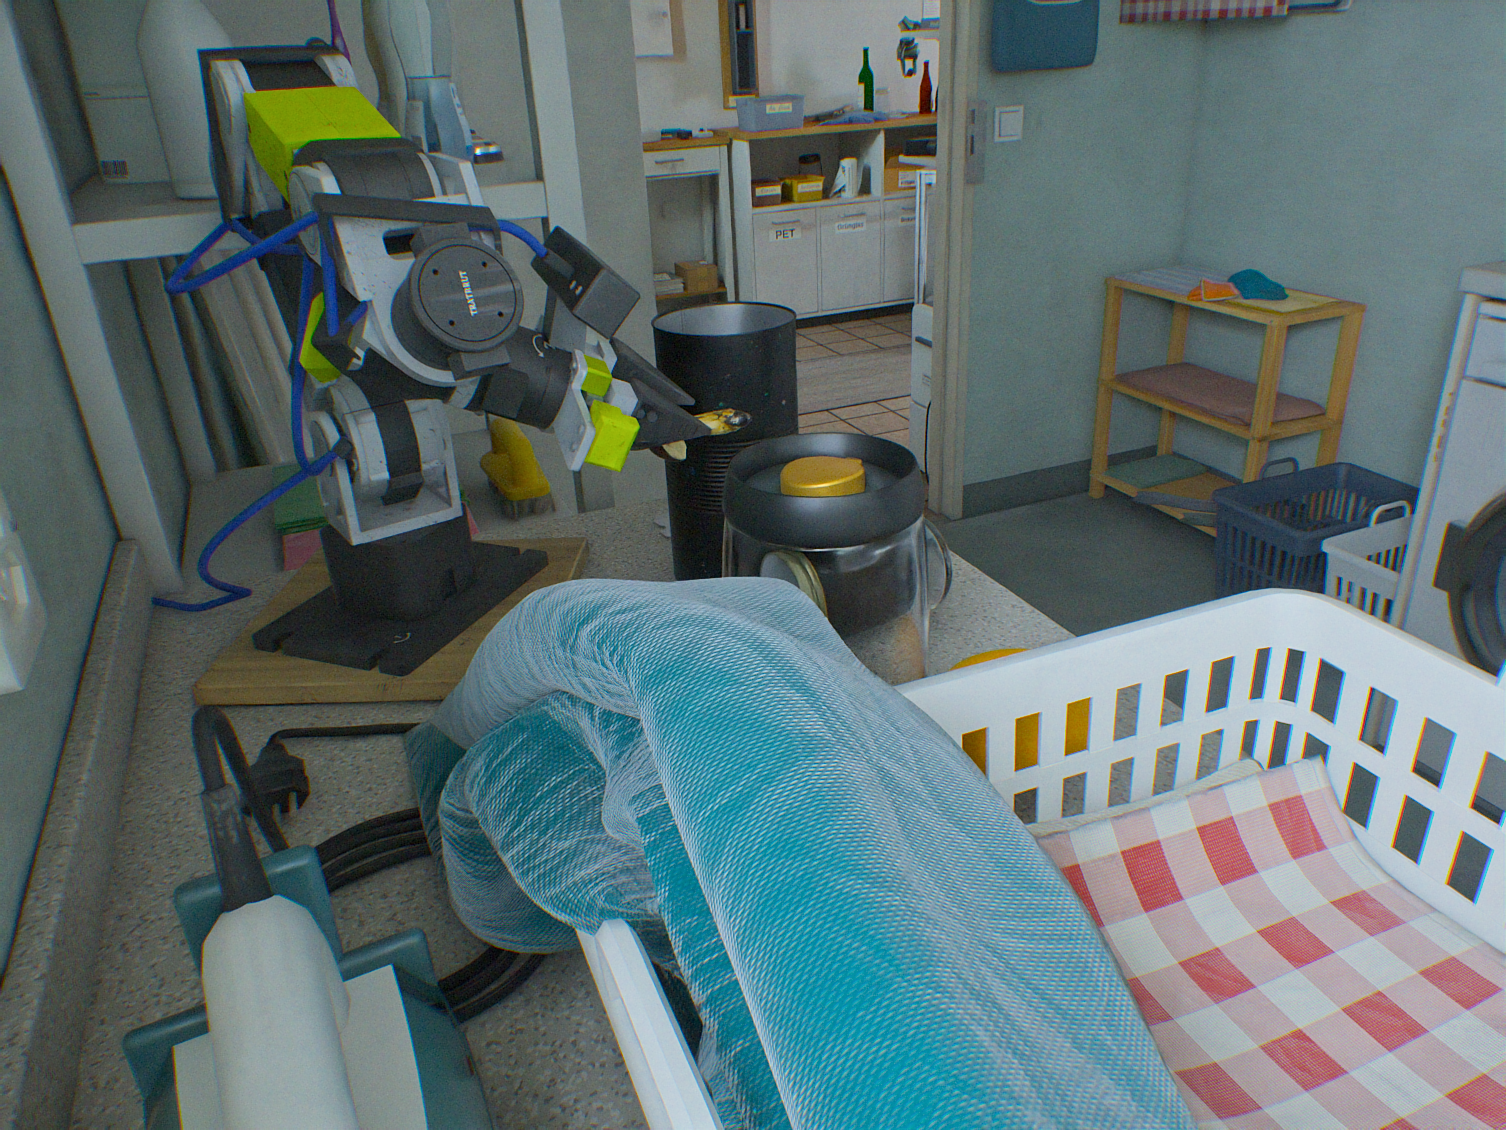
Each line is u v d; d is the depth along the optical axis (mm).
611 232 2396
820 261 5210
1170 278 2949
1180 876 482
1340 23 2540
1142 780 546
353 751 670
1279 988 446
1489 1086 404
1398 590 1990
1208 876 486
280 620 773
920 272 4985
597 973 348
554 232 675
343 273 569
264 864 364
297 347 637
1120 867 476
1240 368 3024
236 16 1896
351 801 625
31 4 1028
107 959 523
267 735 690
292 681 714
